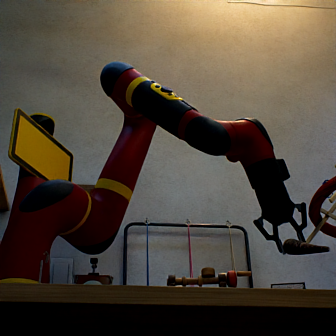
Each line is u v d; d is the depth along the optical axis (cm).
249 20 273.9
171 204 216.3
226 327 130.1
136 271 200.7
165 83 248.1
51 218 150.5
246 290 122.4
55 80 243.5
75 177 218.8
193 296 120.6
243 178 225.5
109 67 170.7
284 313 124.0
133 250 204.8
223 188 222.2
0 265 145.0
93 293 119.0
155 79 248.8
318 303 122.3
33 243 146.8
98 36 259.4
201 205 217.2
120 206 170.7
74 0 270.5
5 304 117.5
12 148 156.4
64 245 203.5
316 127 242.6
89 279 162.5
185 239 209.0
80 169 220.9
